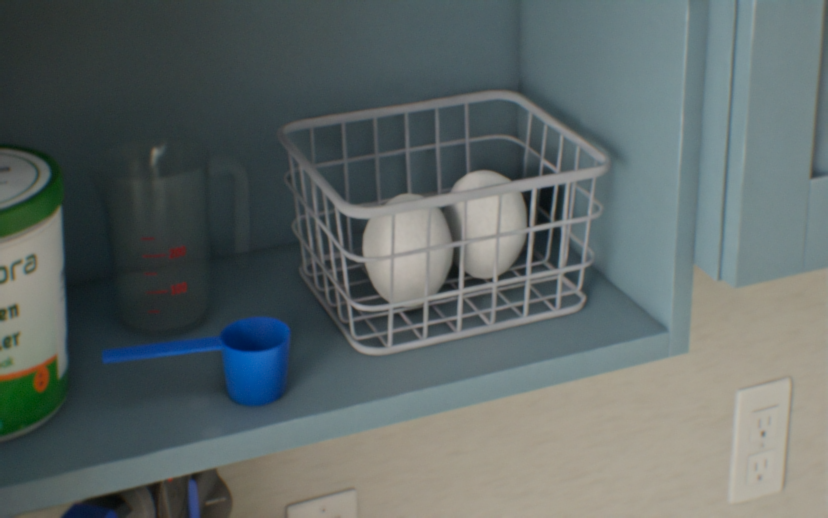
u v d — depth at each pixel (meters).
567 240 1.128
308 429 0.962
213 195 1.169
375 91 1.200
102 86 1.107
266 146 1.175
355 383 0.998
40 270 0.919
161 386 0.997
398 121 1.216
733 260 1.007
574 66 1.151
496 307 1.086
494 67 1.238
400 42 1.196
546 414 1.394
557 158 1.200
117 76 1.109
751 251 1.006
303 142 1.187
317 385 0.996
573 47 1.149
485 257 1.104
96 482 0.911
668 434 1.463
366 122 1.205
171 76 1.126
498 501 1.401
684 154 1.020
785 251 1.019
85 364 1.026
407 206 0.992
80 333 1.068
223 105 1.150
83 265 1.142
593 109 1.130
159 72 1.122
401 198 1.075
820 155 1.016
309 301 1.112
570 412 1.405
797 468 1.550
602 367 1.046
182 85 1.132
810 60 0.978
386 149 1.220
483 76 1.236
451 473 1.369
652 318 1.081
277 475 1.293
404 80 1.208
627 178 1.093
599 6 1.101
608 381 1.413
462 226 1.020
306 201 1.090
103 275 1.151
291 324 1.078
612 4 1.081
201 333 1.066
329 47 1.172
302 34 1.160
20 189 0.917
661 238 1.057
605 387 1.413
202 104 1.143
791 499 1.560
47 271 0.926
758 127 0.977
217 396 0.984
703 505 1.511
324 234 1.220
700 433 1.480
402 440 1.336
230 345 0.991
